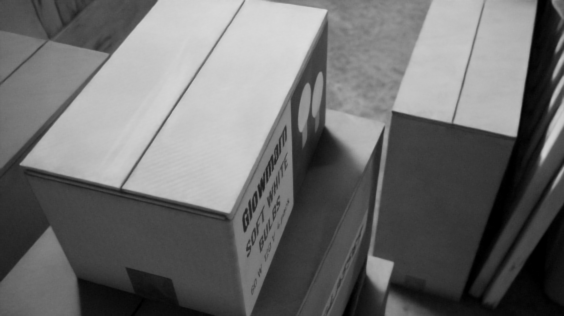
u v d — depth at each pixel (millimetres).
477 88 1097
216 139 515
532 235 1160
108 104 551
